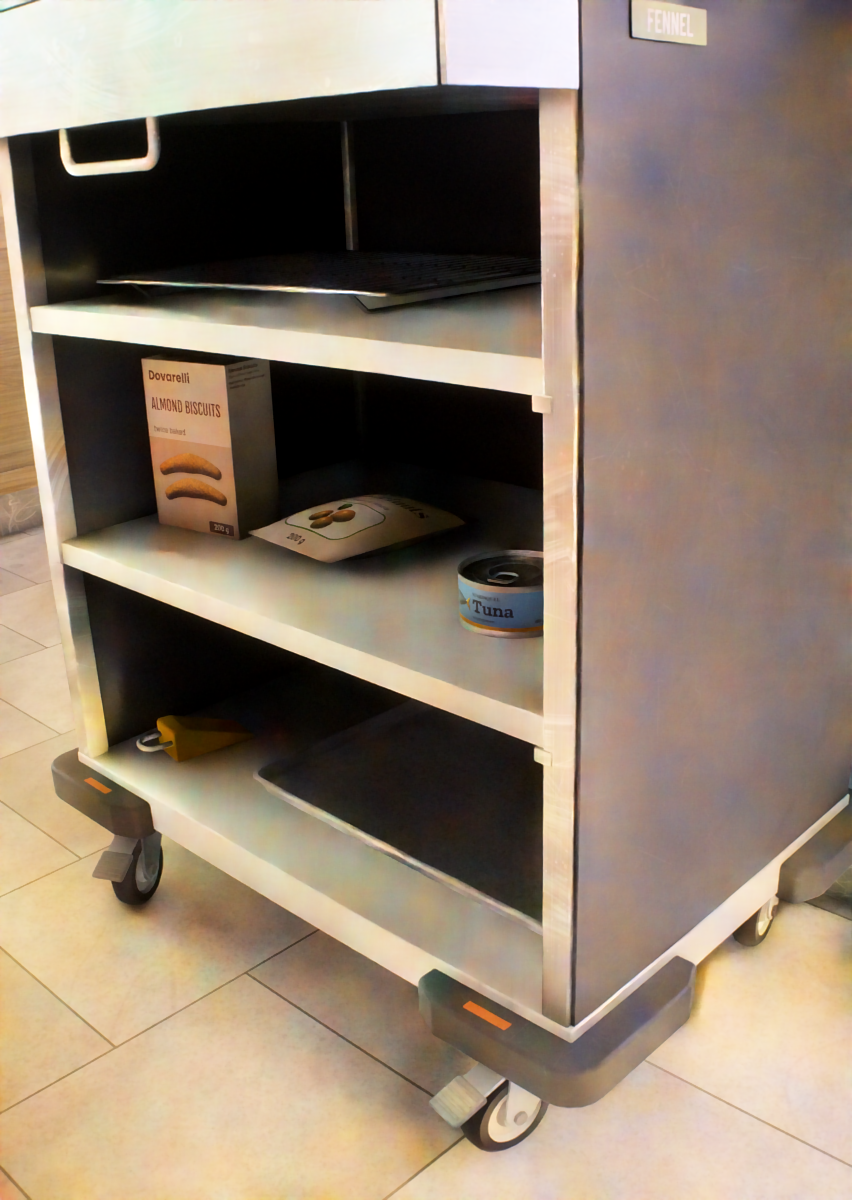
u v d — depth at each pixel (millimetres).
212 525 1143
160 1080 1003
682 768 848
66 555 1146
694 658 823
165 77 673
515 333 773
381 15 549
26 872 1313
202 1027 1068
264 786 1151
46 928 1214
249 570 1046
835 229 838
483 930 941
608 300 660
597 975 831
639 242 669
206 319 906
